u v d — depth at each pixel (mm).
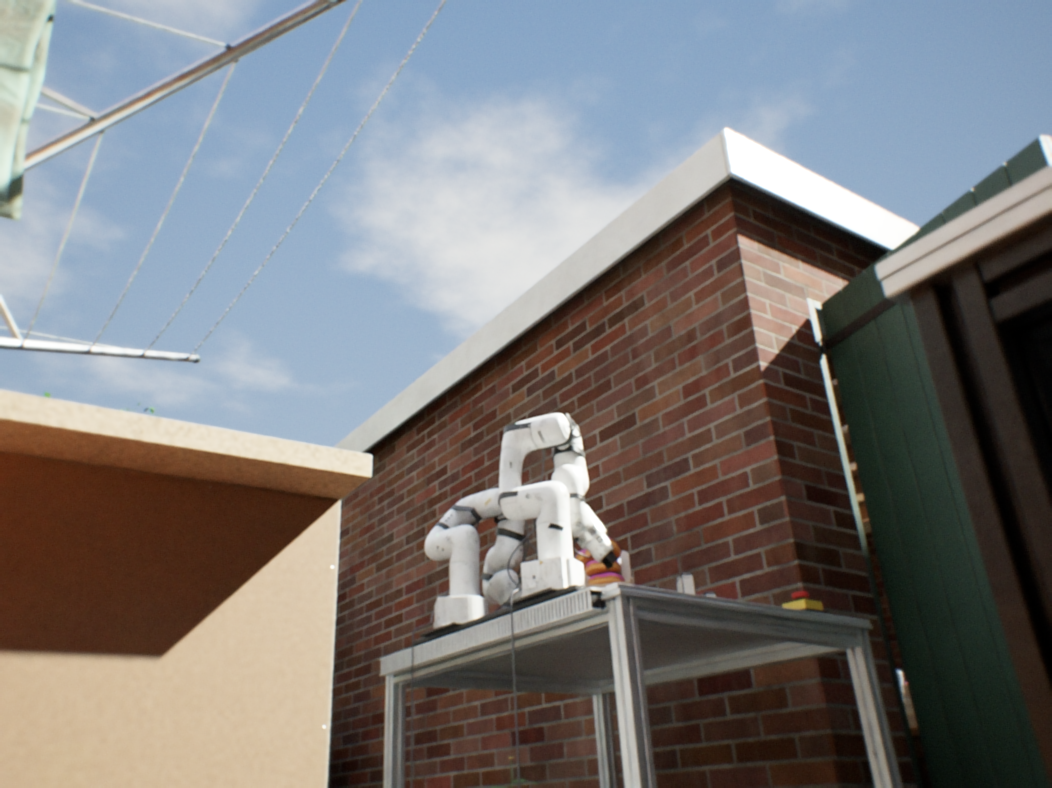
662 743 2733
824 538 2558
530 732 3285
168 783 888
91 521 938
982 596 2283
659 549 2905
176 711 915
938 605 2407
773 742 2404
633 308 3276
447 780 3683
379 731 4257
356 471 1027
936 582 2420
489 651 2065
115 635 911
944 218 2531
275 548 1033
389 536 4601
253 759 937
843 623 2089
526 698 3345
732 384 2783
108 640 905
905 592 2516
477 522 2554
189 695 927
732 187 2994
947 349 568
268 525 1039
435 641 2197
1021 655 497
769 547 2538
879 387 2690
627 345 3261
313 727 982
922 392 2533
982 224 576
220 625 969
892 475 2604
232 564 1000
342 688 4694
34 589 888
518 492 2119
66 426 874
